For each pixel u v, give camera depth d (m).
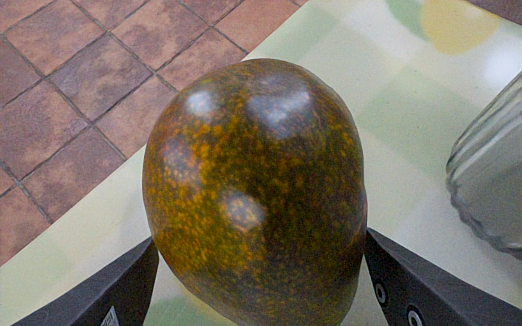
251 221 0.085
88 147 1.068
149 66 1.171
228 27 1.209
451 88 0.181
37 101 1.142
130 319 0.102
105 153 1.056
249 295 0.094
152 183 0.097
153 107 1.107
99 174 1.031
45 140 1.086
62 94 1.152
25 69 1.194
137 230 0.164
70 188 1.020
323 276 0.095
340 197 0.093
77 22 1.260
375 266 0.113
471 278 0.147
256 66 0.103
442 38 0.193
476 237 0.153
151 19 1.245
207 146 0.088
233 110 0.089
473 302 0.080
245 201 0.085
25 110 1.132
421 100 0.179
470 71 0.184
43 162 1.061
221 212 0.086
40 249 0.163
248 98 0.092
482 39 0.191
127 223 0.165
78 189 1.018
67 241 0.164
